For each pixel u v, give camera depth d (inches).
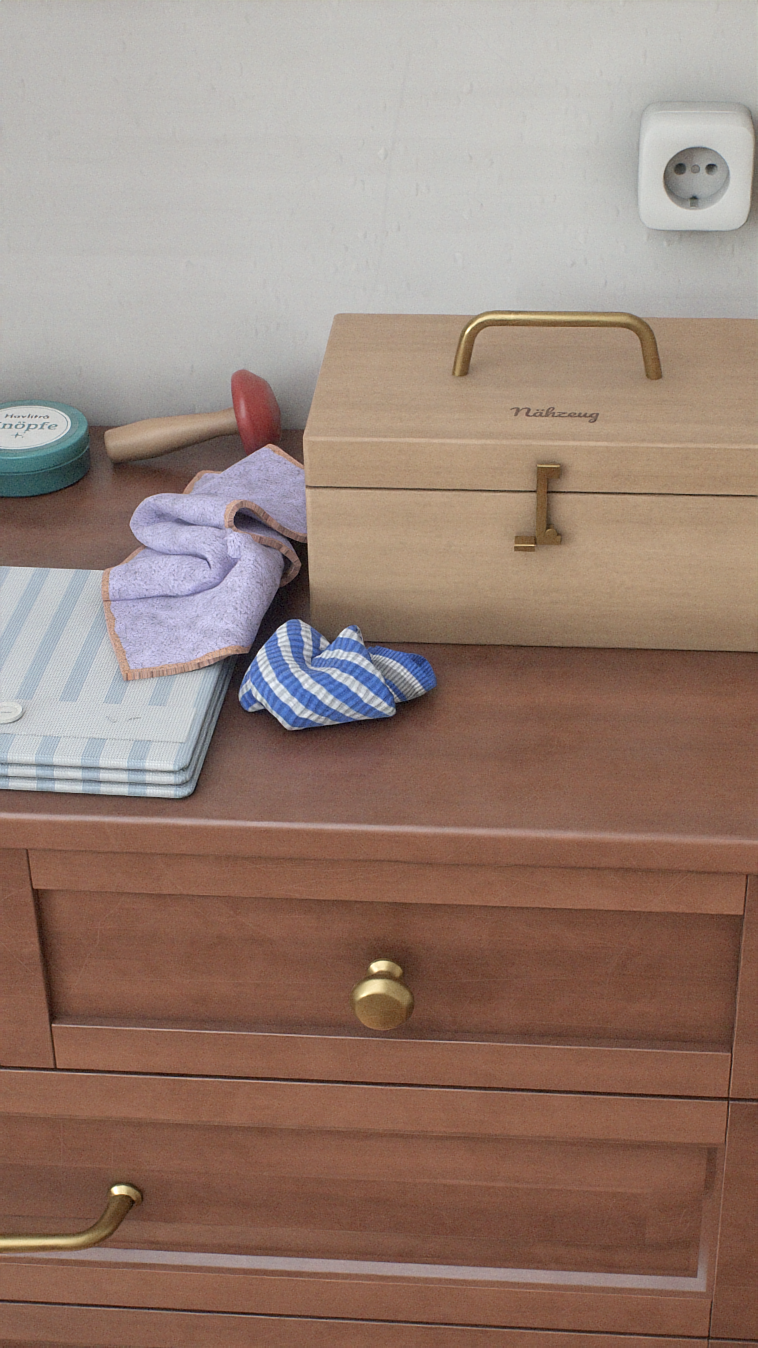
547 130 54.28
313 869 45.27
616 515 47.52
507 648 49.47
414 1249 51.25
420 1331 52.39
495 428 47.33
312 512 48.13
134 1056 48.48
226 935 46.81
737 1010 46.29
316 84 54.17
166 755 44.77
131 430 56.85
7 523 54.94
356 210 55.81
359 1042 47.68
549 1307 51.57
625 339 51.04
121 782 44.99
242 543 49.40
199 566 49.36
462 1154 49.51
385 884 45.32
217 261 56.88
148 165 55.66
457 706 47.54
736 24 52.50
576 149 54.47
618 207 55.17
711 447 46.47
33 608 49.78
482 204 55.44
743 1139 48.21
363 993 45.39
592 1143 49.09
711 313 56.46
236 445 58.26
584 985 46.68
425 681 47.33
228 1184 50.39
